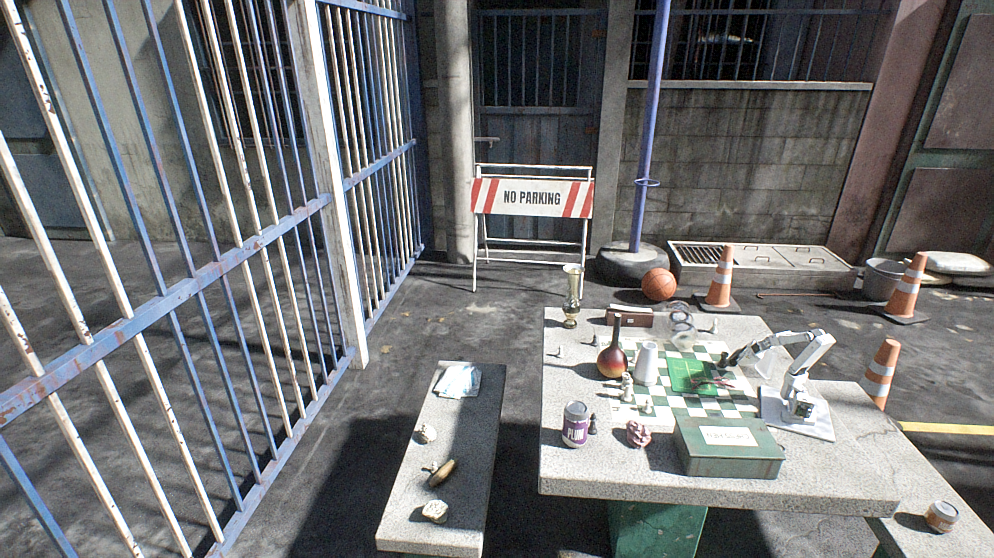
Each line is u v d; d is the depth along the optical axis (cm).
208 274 143.9
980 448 211.9
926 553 123.6
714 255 379.4
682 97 356.6
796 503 109.1
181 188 429.3
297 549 170.8
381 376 263.1
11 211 457.6
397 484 145.4
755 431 115.5
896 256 387.3
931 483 143.9
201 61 372.7
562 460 117.1
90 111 405.5
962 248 378.3
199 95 139.5
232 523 162.7
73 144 415.1
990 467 202.0
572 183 329.1
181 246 135.0
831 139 359.1
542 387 142.9
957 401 241.0
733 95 352.6
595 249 416.2
